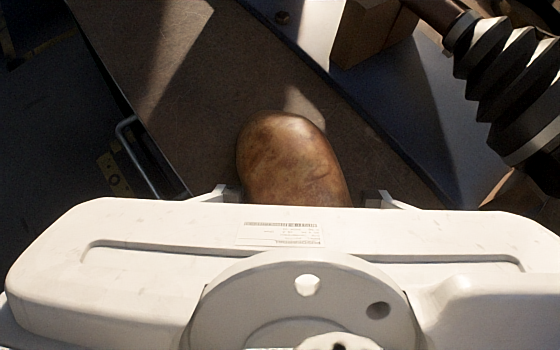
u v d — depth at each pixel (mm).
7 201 1048
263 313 78
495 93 169
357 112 247
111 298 77
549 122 146
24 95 1239
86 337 75
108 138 1191
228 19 279
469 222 121
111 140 1188
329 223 120
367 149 237
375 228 117
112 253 101
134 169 1150
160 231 112
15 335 75
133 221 118
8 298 76
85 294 77
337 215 126
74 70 1311
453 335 68
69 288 78
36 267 85
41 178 1099
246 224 118
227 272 79
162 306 76
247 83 251
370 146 238
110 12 275
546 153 157
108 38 261
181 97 241
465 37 182
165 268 95
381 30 235
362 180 226
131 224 115
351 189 223
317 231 114
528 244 102
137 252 103
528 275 71
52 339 76
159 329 72
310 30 268
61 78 1289
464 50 180
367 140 240
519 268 93
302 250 77
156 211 126
